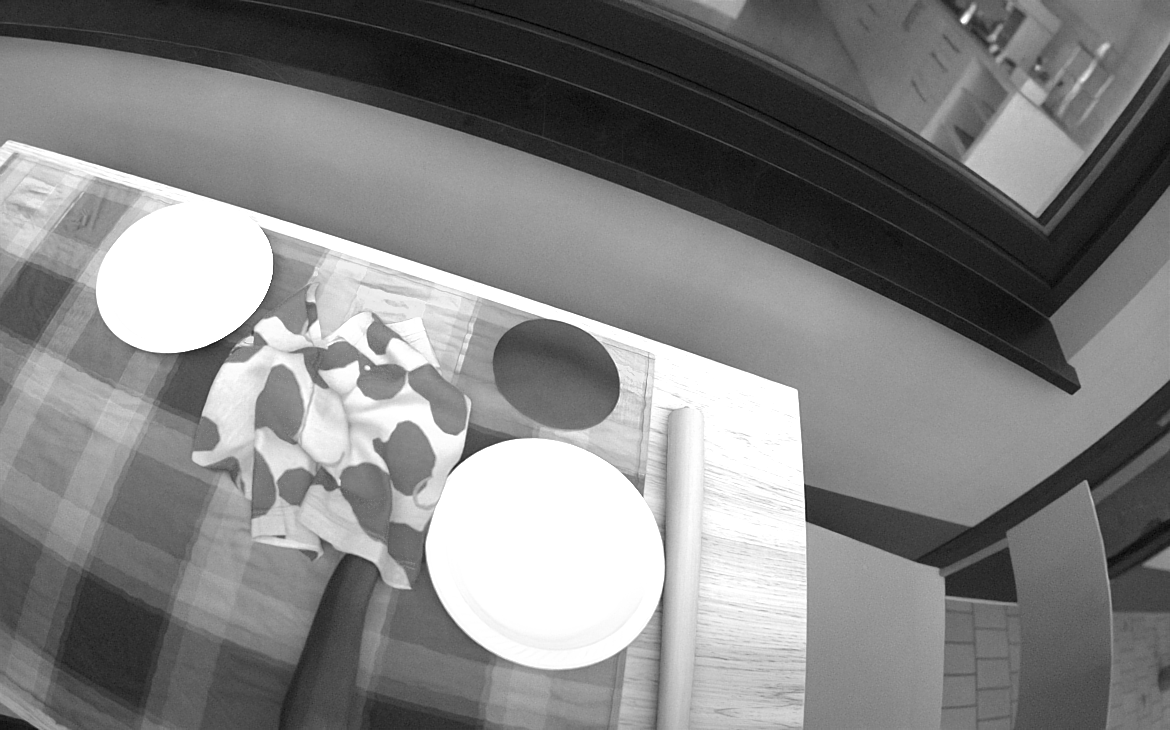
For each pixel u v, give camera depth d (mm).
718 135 729
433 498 542
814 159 729
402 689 452
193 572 442
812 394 928
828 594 935
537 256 797
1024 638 782
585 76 694
